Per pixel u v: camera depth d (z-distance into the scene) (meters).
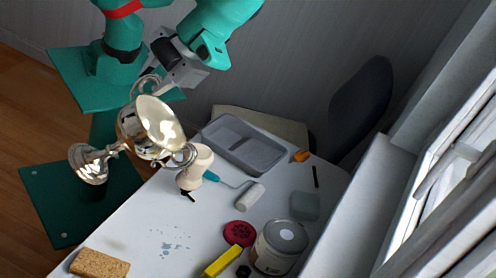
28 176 2.253
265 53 2.260
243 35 2.254
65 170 2.328
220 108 2.188
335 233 1.181
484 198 0.758
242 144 1.610
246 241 1.348
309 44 2.153
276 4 2.113
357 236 1.191
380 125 2.230
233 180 1.521
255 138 1.642
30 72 2.752
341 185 1.626
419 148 1.456
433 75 1.440
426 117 1.396
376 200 1.295
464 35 1.299
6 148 2.348
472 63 1.269
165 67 1.054
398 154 1.454
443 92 1.339
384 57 1.883
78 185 2.288
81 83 1.736
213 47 1.035
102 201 2.259
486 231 0.757
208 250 1.322
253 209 1.460
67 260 1.201
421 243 0.867
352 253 1.151
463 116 1.244
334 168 1.675
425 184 0.829
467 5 1.815
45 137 2.455
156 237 1.309
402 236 1.090
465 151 0.769
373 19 1.989
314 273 1.085
